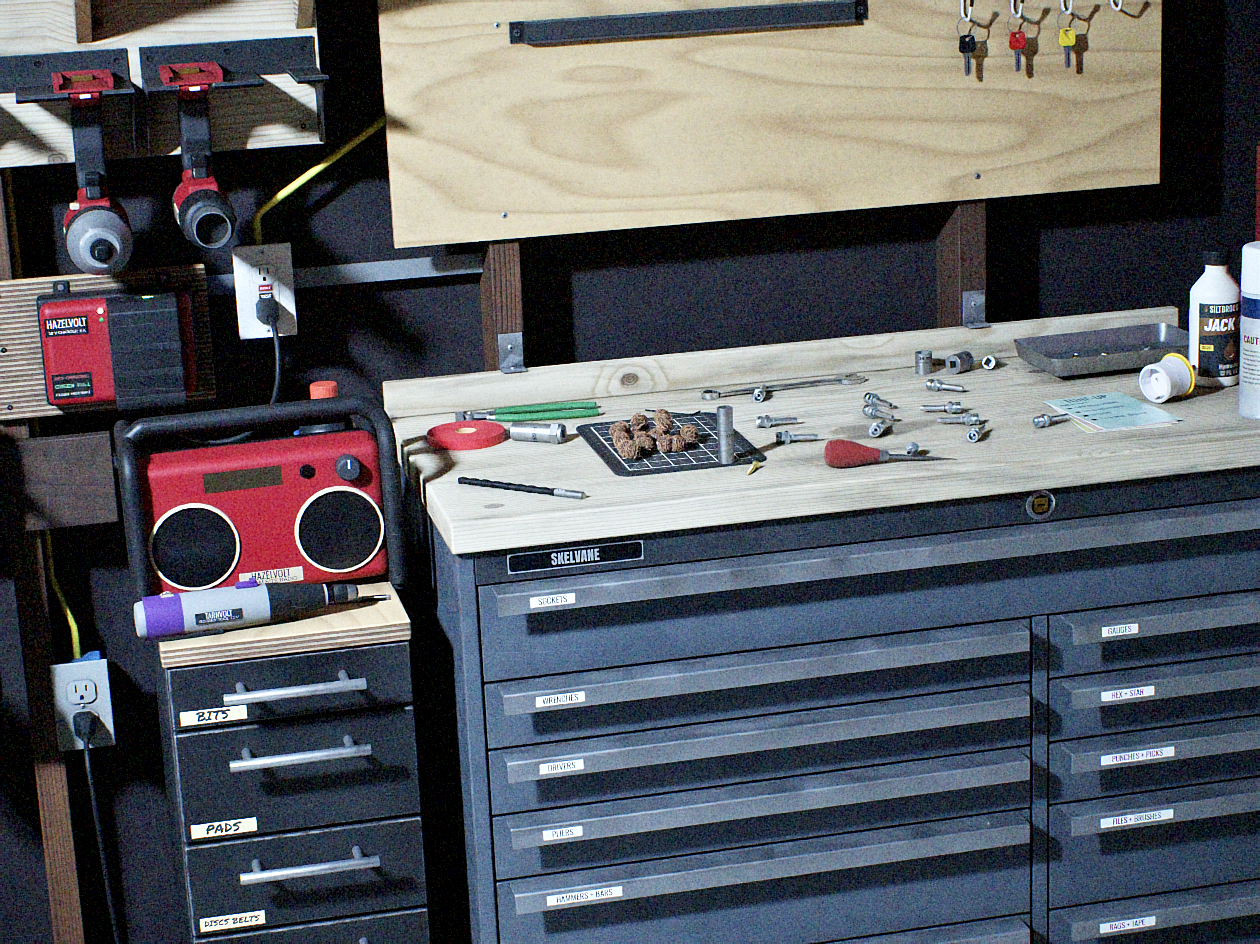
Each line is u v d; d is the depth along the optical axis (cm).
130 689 330.4
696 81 316.9
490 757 282.7
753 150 320.8
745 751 285.8
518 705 278.2
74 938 327.8
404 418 318.1
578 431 307.4
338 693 278.3
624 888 286.7
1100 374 324.4
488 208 314.9
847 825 294.9
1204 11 340.7
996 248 342.4
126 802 334.1
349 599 280.3
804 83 320.1
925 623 290.7
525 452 300.1
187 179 298.6
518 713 278.4
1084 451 290.2
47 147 300.3
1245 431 295.4
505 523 274.7
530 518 275.3
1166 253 348.3
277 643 274.9
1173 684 296.1
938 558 285.2
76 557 324.4
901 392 319.9
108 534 324.6
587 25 310.7
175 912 339.5
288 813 280.5
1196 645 299.4
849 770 293.4
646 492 281.8
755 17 315.2
